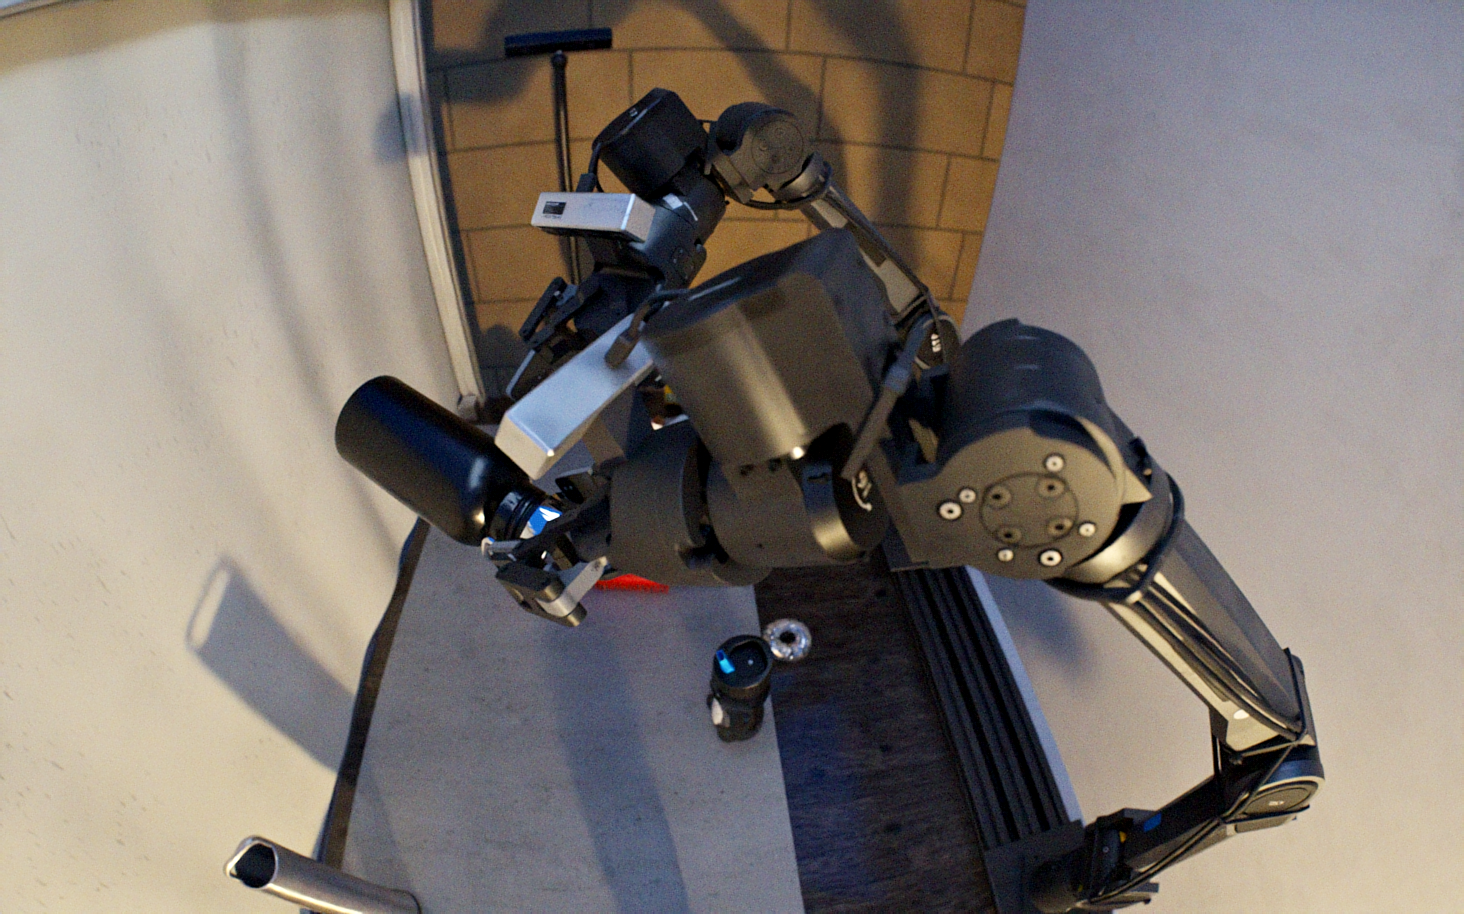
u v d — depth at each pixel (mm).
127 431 292
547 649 716
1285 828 411
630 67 1042
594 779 580
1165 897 587
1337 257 419
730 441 180
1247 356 597
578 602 242
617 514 234
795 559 205
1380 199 334
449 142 1091
